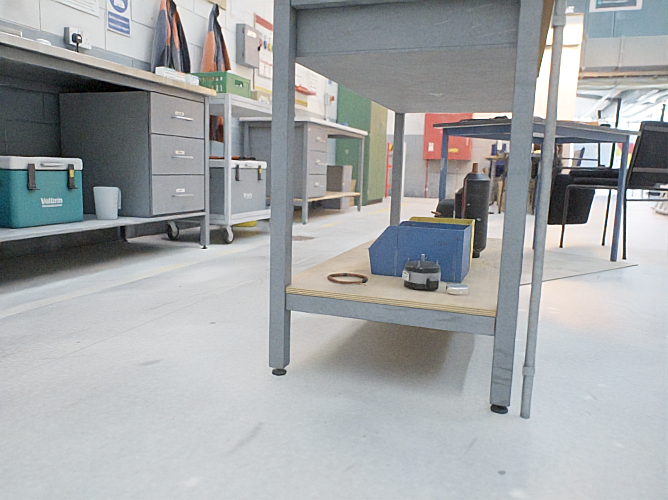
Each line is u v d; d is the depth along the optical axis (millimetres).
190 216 2881
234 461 872
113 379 1185
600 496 805
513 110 989
